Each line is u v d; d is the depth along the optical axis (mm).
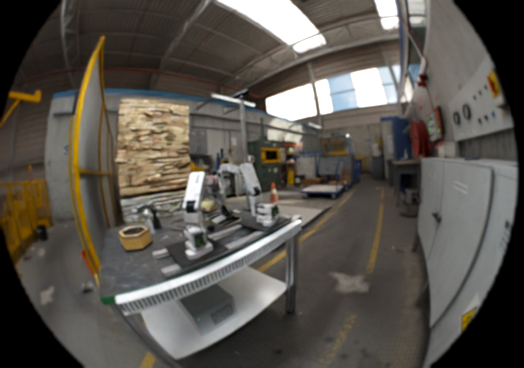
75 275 645
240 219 793
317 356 394
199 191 495
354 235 1744
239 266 445
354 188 4691
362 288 843
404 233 1389
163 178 1047
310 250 1610
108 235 504
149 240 492
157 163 1020
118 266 311
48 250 646
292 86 12273
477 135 249
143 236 462
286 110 13031
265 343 549
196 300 542
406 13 517
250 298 740
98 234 820
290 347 499
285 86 12739
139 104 886
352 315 625
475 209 144
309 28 7230
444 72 480
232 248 482
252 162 5690
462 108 367
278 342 549
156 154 1005
